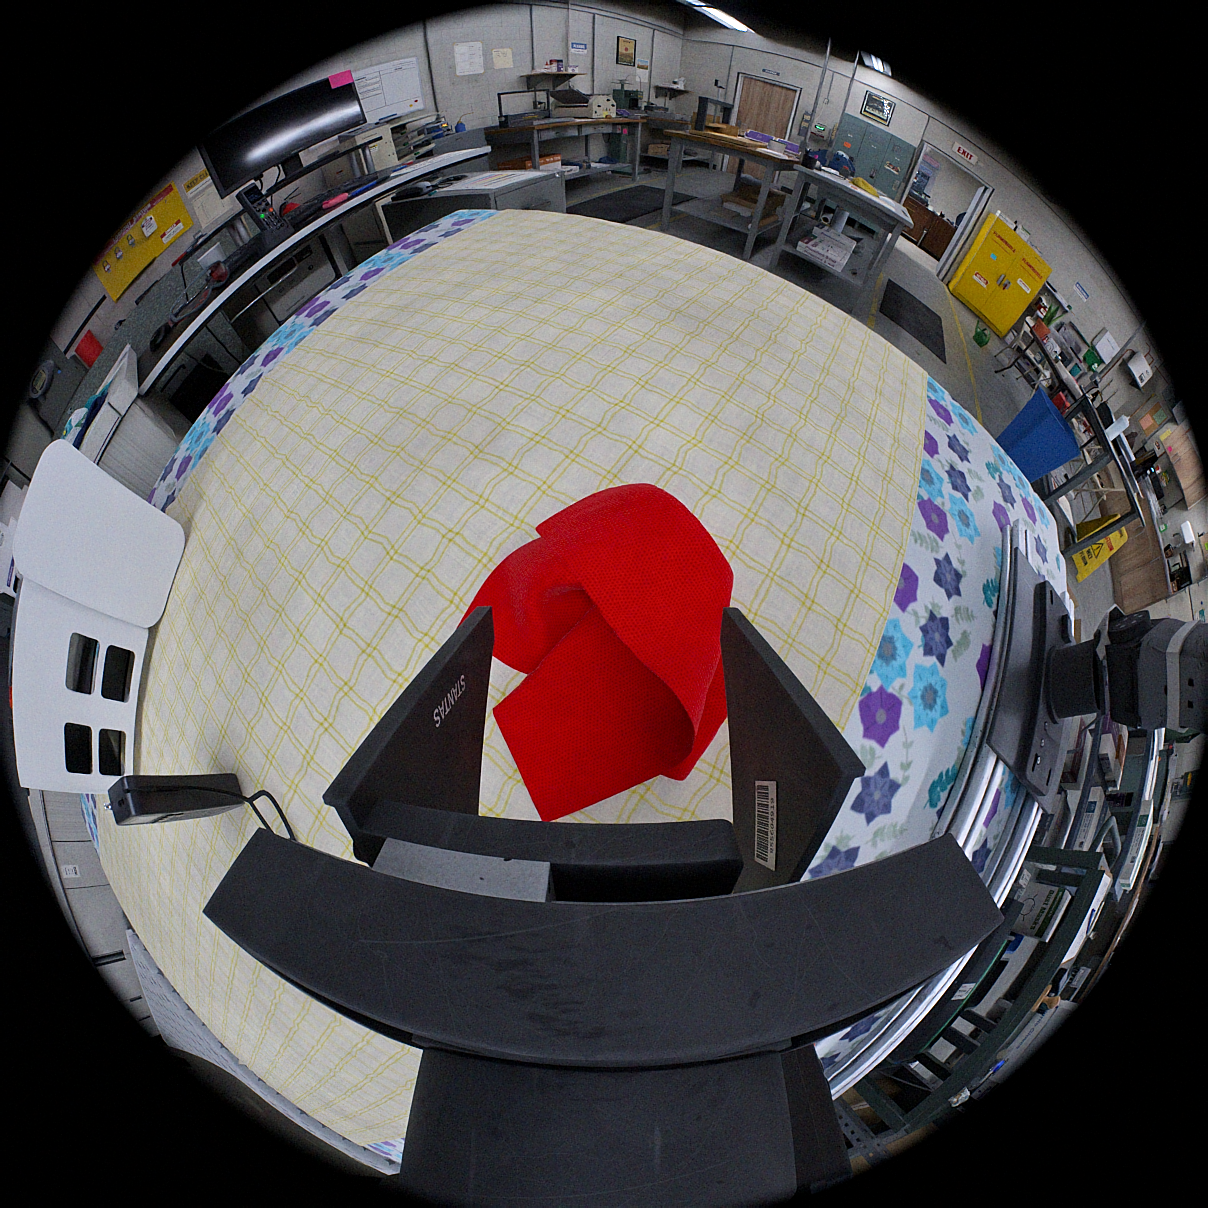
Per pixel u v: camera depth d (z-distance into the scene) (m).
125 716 0.158
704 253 0.333
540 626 0.206
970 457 0.269
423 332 0.285
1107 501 1.265
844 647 0.217
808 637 0.219
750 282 0.318
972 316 2.034
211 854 0.164
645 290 0.301
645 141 2.207
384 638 0.215
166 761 0.180
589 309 0.290
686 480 0.243
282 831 0.180
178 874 0.148
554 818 0.192
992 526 0.249
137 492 0.266
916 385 0.290
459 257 0.331
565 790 0.196
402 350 0.279
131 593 0.165
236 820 0.177
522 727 0.201
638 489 0.214
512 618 0.215
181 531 0.219
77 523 0.078
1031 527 0.254
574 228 0.350
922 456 0.262
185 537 0.235
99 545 0.112
